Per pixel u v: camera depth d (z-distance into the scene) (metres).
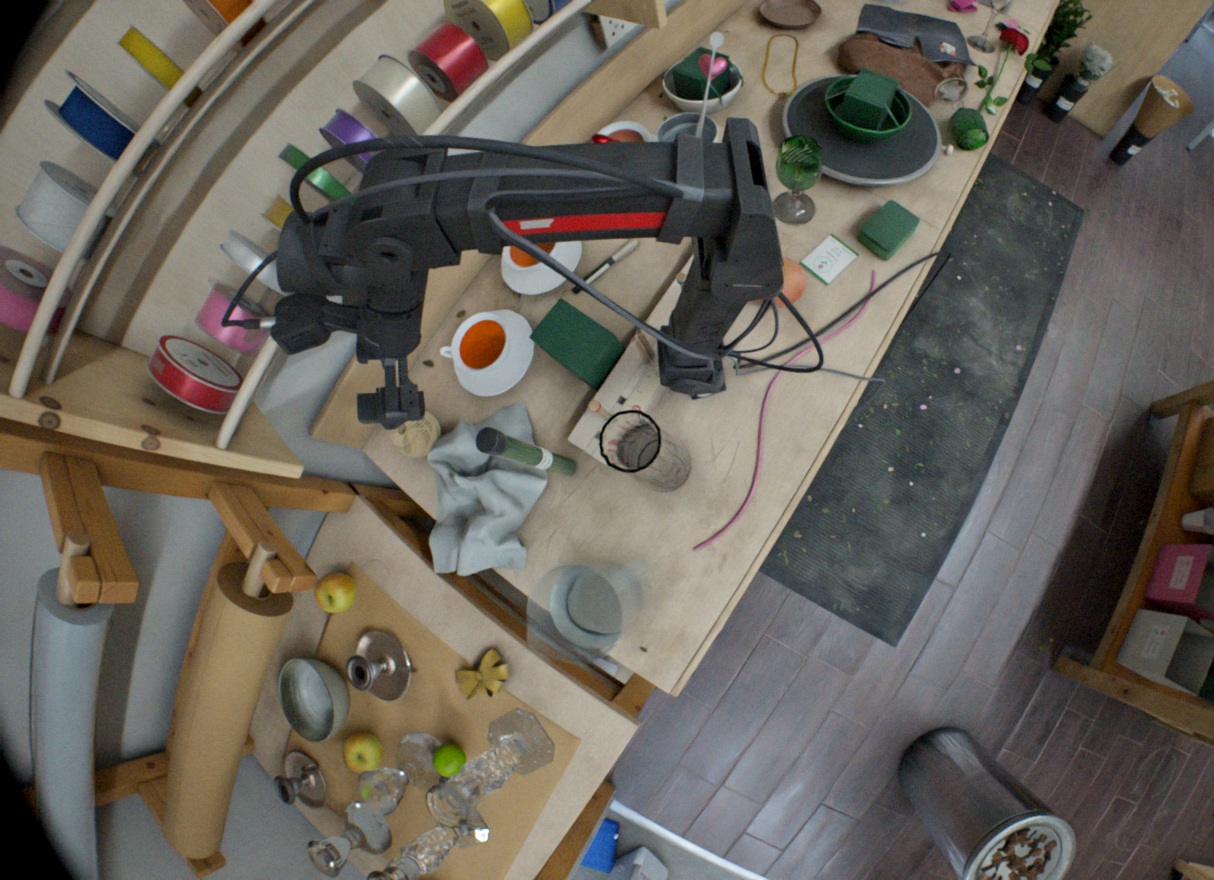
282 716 0.572
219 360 0.340
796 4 0.912
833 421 0.694
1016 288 1.724
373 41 0.361
